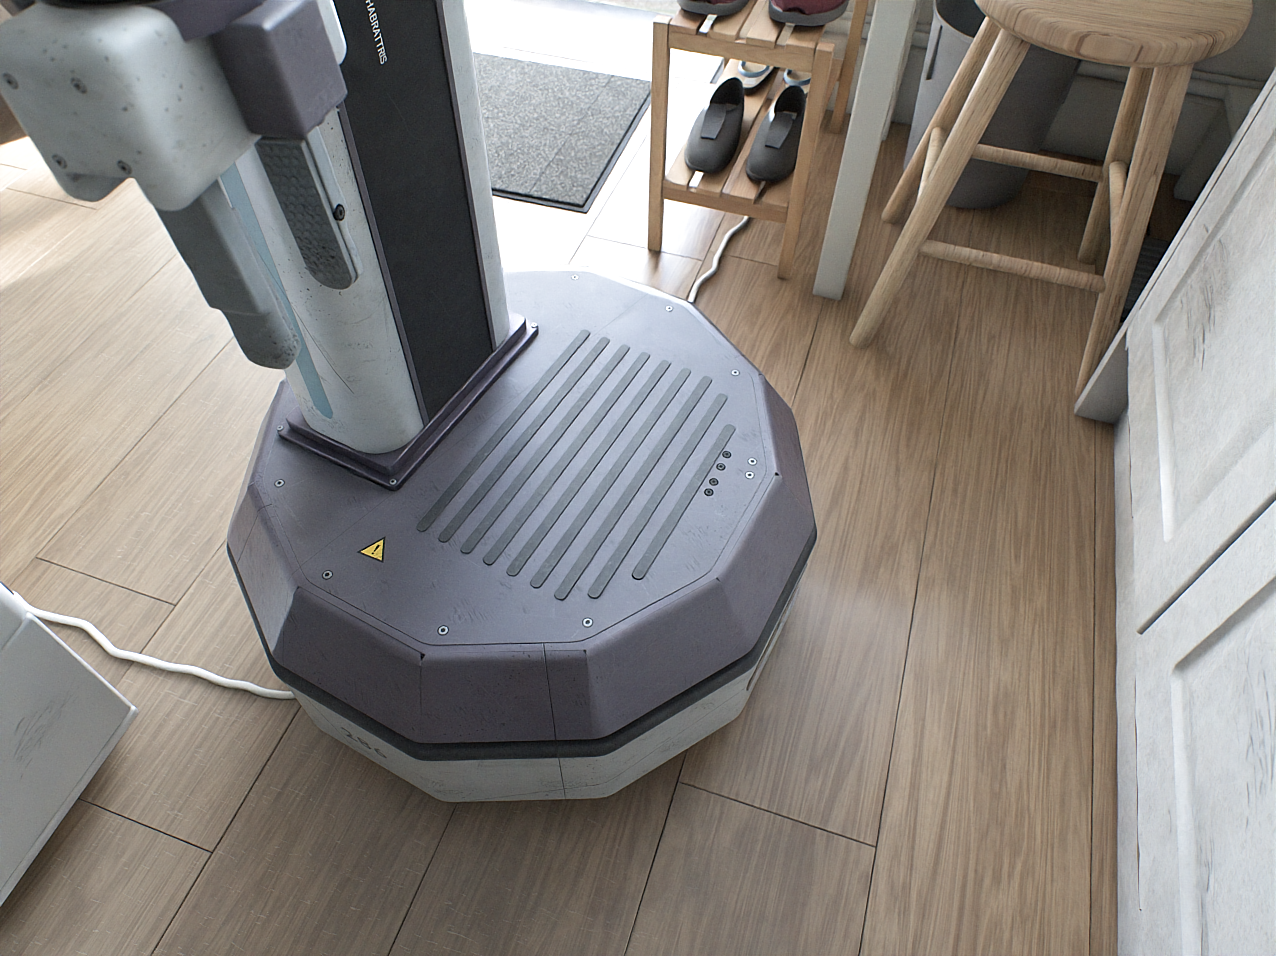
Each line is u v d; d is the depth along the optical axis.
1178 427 0.788
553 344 0.836
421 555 0.685
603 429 0.769
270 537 0.697
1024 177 1.399
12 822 0.712
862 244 1.348
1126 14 0.865
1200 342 0.789
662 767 0.837
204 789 0.817
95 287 1.262
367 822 0.801
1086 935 0.749
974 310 1.256
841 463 1.075
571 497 0.721
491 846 0.789
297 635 0.678
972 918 0.757
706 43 1.063
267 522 0.705
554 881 0.772
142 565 0.969
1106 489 1.055
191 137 0.258
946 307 1.259
